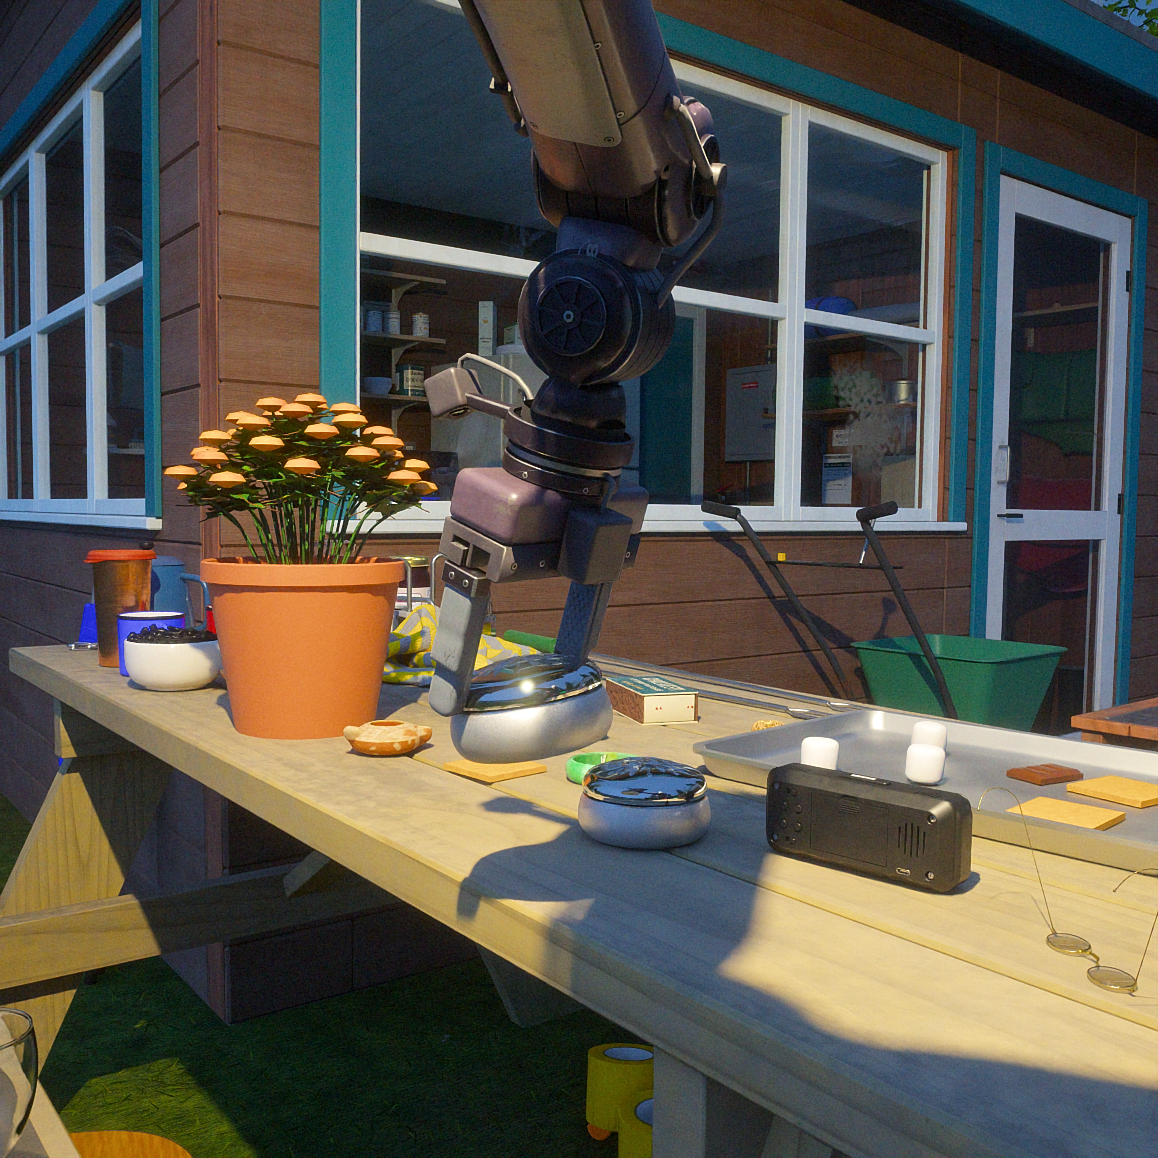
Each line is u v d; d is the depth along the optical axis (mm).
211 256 2059
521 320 571
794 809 730
